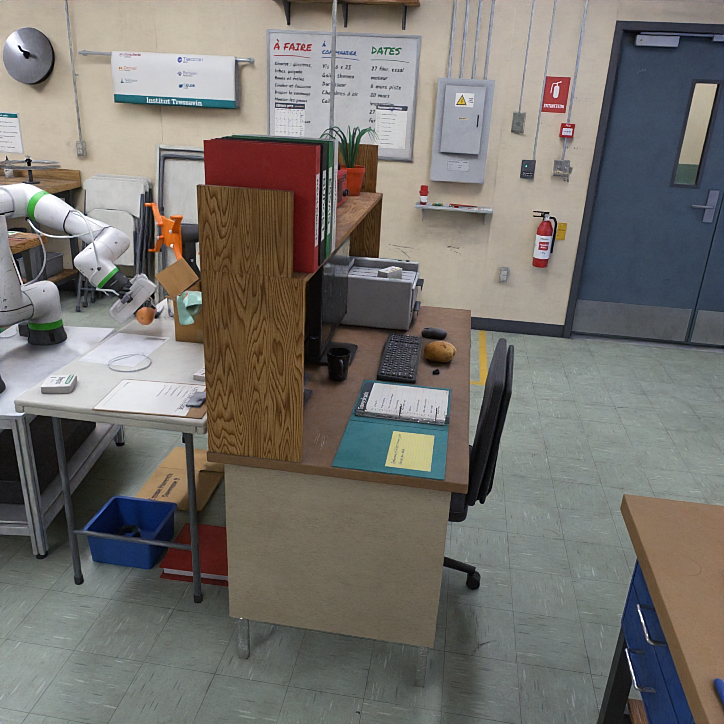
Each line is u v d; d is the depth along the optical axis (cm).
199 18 457.9
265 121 476.3
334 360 222.9
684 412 389.6
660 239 473.3
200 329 250.7
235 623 221.6
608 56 428.4
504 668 209.5
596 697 201.0
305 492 181.8
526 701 198.5
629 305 493.5
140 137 494.4
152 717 187.7
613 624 229.3
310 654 211.1
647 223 470.7
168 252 507.8
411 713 192.8
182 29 462.2
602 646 219.9
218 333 166.2
